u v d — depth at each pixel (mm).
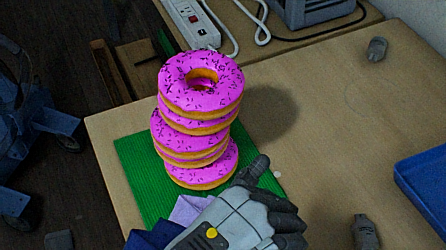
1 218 1734
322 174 766
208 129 658
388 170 765
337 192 743
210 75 672
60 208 1749
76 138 1838
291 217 472
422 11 939
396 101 857
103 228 1690
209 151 683
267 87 893
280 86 893
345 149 795
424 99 857
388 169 766
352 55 937
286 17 1009
